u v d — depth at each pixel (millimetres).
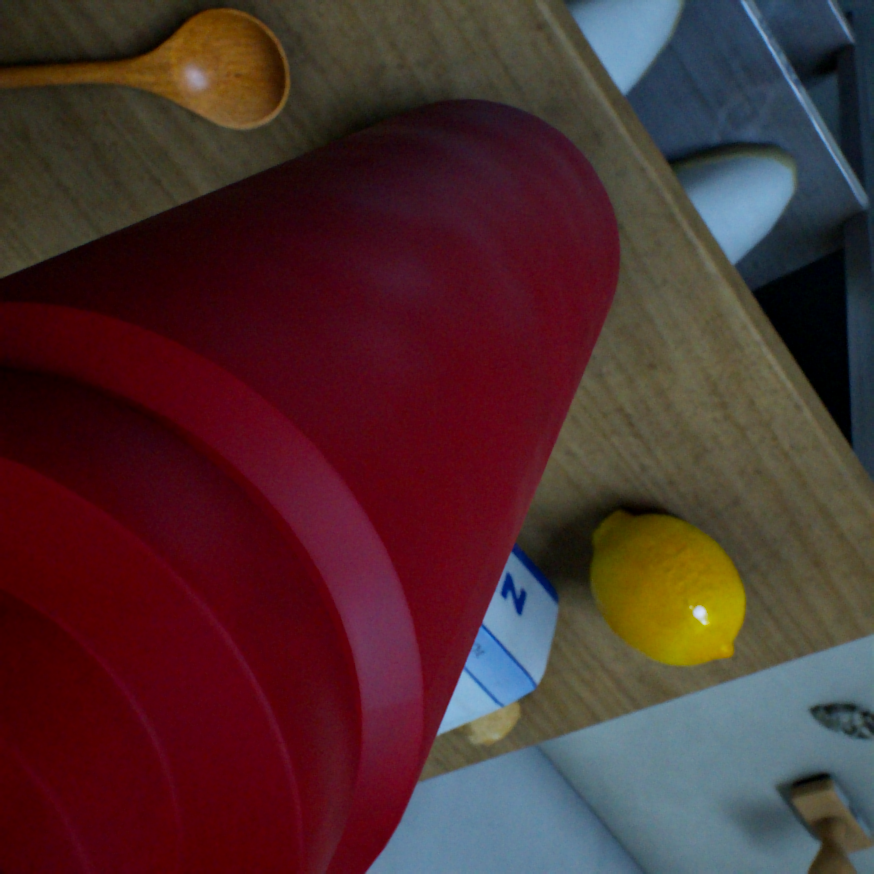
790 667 803
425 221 135
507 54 479
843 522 559
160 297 90
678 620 531
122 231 113
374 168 147
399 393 100
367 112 506
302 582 81
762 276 942
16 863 68
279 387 87
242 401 84
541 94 485
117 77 509
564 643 639
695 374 536
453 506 101
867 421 686
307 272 106
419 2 476
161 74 502
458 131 184
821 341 1199
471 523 105
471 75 487
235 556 76
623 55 814
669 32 835
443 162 161
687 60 868
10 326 85
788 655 609
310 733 77
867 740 821
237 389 84
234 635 72
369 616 86
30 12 516
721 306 516
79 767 69
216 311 91
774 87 864
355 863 94
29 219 573
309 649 79
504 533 119
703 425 549
